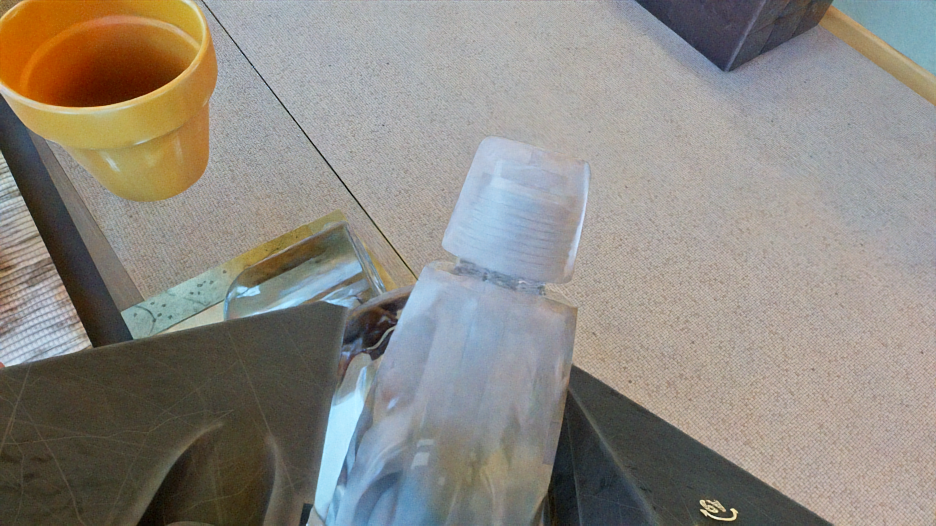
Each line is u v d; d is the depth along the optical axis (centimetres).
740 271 151.1
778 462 126.7
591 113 175.2
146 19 51.3
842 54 200.4
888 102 189.9
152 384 6.0
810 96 188.0
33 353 45.6
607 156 167.1
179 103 44.9
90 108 41.6
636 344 137.9
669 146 171.2
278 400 6.4
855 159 175.4
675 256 151.6
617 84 182.6
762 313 145.3
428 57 181.1
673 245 153.4
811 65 195.9
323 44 179.8
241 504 5.1
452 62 181.0
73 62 50.8
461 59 182.0
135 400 5.6
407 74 176.5
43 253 49.9
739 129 177.4
